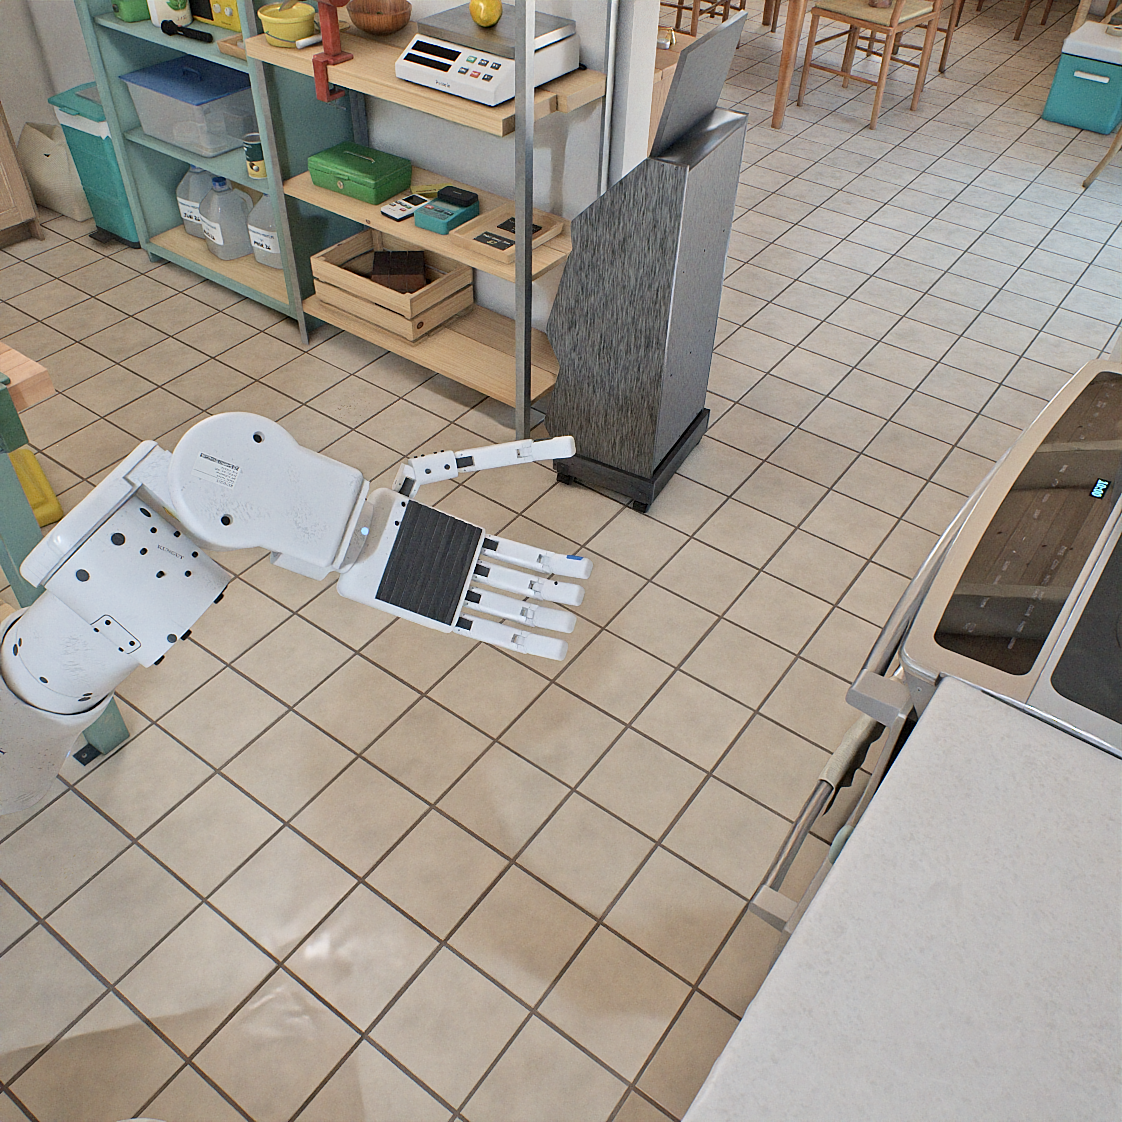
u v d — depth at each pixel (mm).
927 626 1170
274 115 2831
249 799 2035
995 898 924
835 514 2714
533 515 2680
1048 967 878
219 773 2079
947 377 3208
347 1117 1617
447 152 2949
